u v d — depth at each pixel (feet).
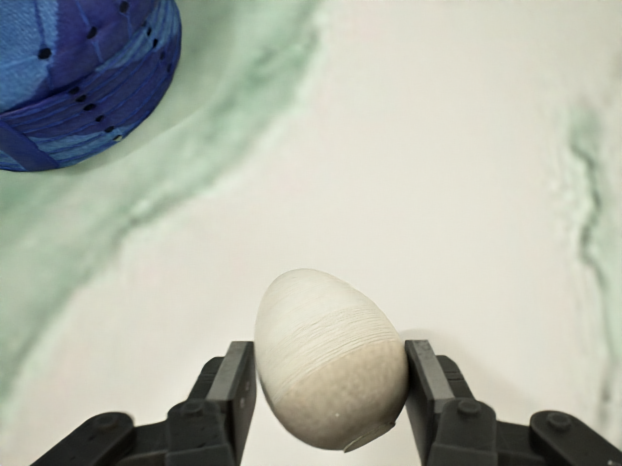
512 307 0.966
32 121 0.864
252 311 0.970
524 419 0.915
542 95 1.076
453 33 1.115
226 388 0.402
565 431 0.324
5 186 1.038
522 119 1.062
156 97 1.058
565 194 1.020
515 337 0.952
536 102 1.072
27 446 0.910
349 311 0.442
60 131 0.928
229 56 1.105
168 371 0.944
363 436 0.418
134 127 1.061
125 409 0.927
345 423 0.409
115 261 0.996
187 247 1.002
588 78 1.086
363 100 1.076
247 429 0.451
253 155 1.047
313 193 1.026
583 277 0.978
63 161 1.028
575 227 1.003
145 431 0.365
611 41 1.109
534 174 1.032
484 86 1.082
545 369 0.936
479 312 0.964
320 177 1.034
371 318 0.446
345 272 0.986
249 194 1.027
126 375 0.942
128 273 0.990
